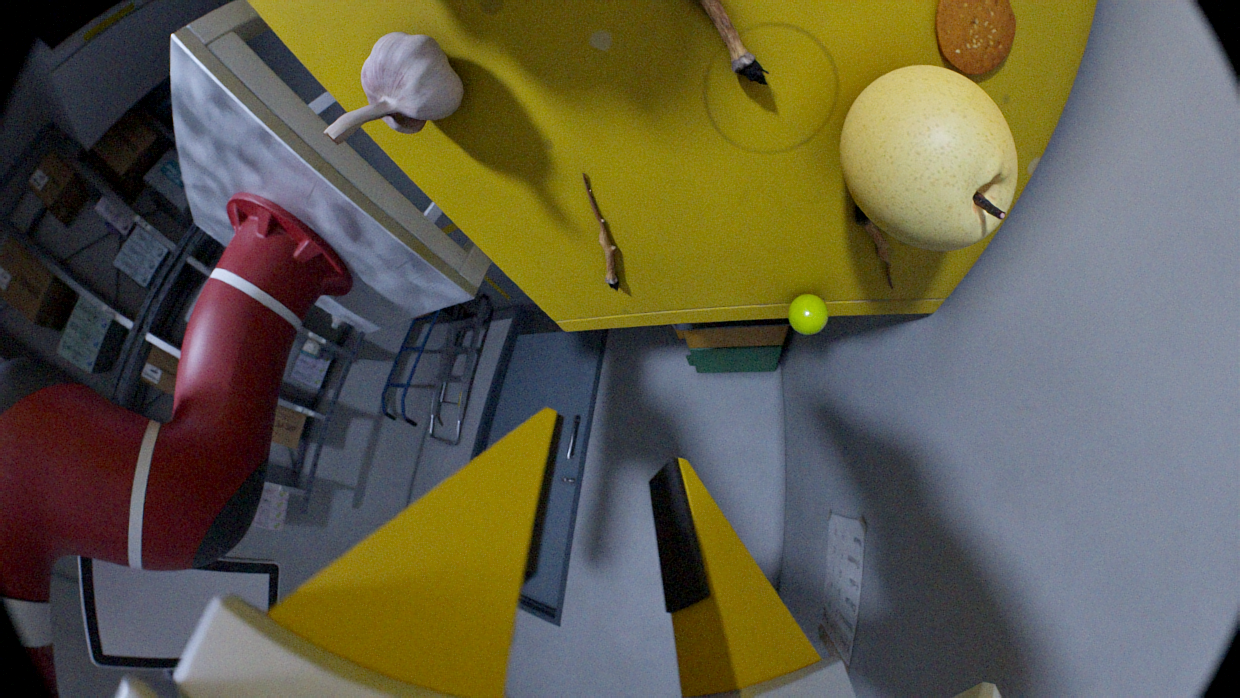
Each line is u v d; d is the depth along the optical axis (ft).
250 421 0.503
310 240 0.661
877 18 0.168
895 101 0.195
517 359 6.892
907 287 0.630
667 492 0.195
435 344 7.157
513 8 0.245
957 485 0.541
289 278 0.655
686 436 4.415
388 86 0.253
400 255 0.788
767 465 3.777
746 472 3.845
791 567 2.551
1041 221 0.228
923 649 0.410
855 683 0.673
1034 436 0.282
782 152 0.421
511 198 0.607
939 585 0.481
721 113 0.384
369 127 0.400
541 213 0.646
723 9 0.225
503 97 0.385
